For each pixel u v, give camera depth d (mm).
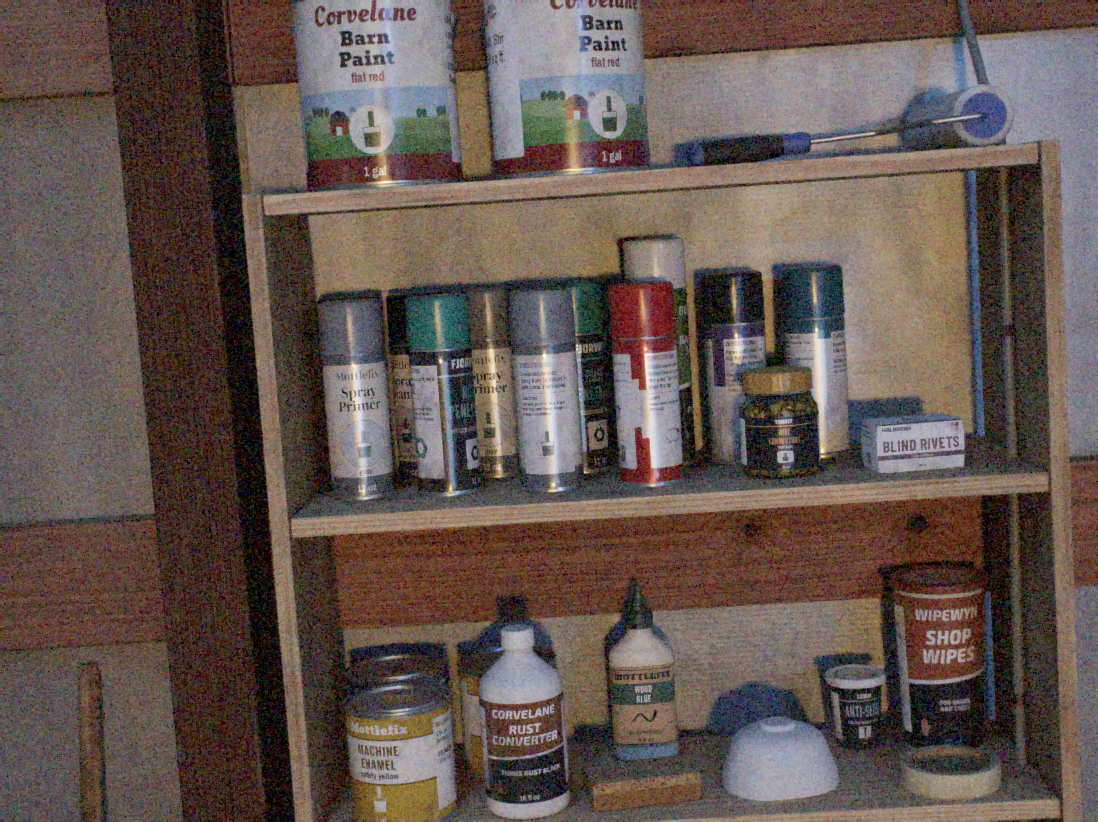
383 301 1850
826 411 1729
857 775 1699
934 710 1735
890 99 1815
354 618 1852
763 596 1841
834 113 1817
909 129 1573
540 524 1836
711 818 1608
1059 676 1581
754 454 1625
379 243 1842
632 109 1617
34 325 1861
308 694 1625
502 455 1746
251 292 1551
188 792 1733
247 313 1797
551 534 1837
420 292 1755
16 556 1851
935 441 1614
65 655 1904
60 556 1850
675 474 1632
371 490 1663
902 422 1619
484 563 1842
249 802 1733
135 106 1652
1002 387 1721
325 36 1588
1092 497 1822
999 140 1544
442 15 1621
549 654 1801
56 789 1922
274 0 1775
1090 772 1898
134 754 1916
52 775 1921
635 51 1620
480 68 1791
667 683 1776
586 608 1846
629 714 1777
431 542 1841
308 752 1606
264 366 1559
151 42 1645
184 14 1641
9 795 1924
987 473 1576
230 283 1721
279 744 1823
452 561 1843
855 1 1765
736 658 1890
